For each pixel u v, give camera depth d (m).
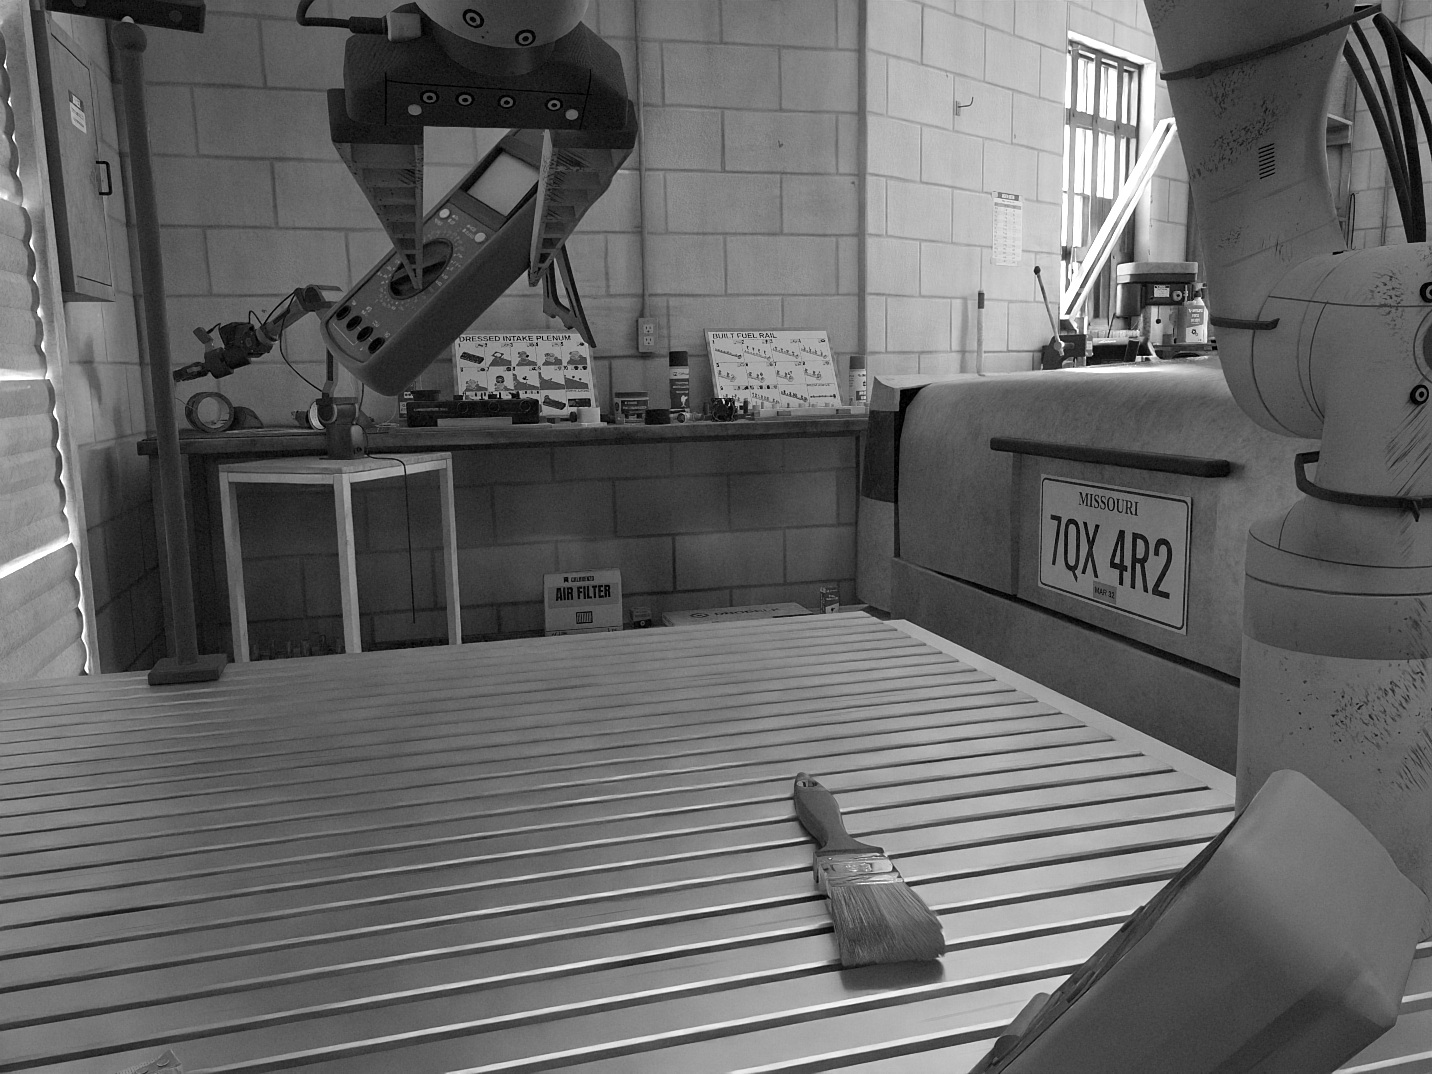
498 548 3.845
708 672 1.074
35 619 2.194
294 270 3.565
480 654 1.159
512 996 0.526
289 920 0.604
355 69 0.493
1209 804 0.736
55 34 2.437
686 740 0.889
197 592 3.618
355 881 0.648
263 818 0.743
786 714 0.947
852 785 0.779
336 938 0.589
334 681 1.069
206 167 3.464
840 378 4.079
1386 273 0.511
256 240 3.526
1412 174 0.541
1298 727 0.557
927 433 1.865
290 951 0.572
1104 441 1.372
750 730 0.903
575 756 0.848
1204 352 5.372
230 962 0.563
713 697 0.992
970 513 1.710
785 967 0.546
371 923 0.599
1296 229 0.573
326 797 0.785
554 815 0.737
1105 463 1.325
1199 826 0.702
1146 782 0.775
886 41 3.982
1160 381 1.319
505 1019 0.510
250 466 2.771
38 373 2.369
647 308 3.833
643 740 0.881
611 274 3.819
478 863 0.677
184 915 0.613
